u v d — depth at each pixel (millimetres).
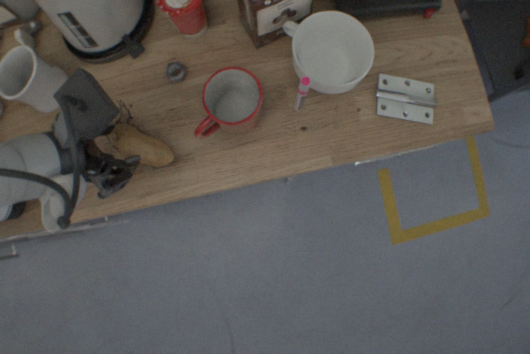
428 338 1476
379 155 604
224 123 510
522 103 1545
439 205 1515
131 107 609
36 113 610
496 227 1507
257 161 603
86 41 543
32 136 379
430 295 1489
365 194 1518
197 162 603
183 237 1508
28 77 574
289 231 1509
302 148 604
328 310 1488
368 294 1491
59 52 617
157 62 615
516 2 1354
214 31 618
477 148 1531
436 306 1486
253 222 1512
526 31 1344
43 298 1487
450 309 1484
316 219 1512
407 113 605
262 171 602
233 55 615
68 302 1487
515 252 1499
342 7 580
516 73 1314
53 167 386
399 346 1475
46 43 619
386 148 604
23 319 1479
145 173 602
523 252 1499
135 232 1509
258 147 605
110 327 1481
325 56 608
